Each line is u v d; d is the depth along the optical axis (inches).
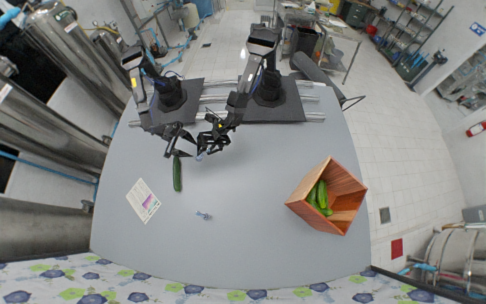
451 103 79.84
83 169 32.55
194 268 20.20
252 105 30.64
